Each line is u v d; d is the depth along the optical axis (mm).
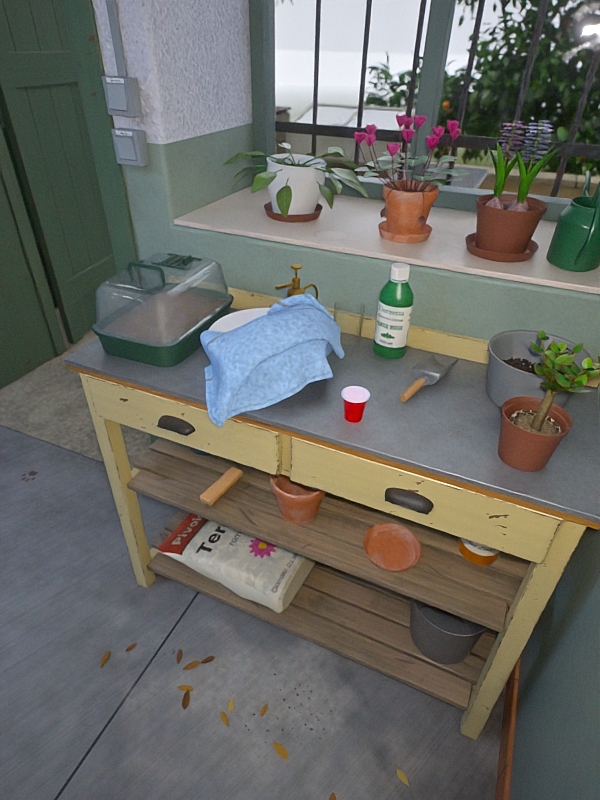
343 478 930
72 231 2627
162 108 1146
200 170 1328
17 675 1355
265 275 1249
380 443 880
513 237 1044
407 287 1027
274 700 1312
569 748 807
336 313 1188
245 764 1198
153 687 1333
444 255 1097
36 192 2339
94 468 1995
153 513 1813
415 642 1323
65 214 2559
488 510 830
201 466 1382
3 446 2092
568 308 1002
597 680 765
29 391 2414
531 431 806
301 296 1066
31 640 1432
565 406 980
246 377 936
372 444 877
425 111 1299
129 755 1210
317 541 1178
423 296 1110
